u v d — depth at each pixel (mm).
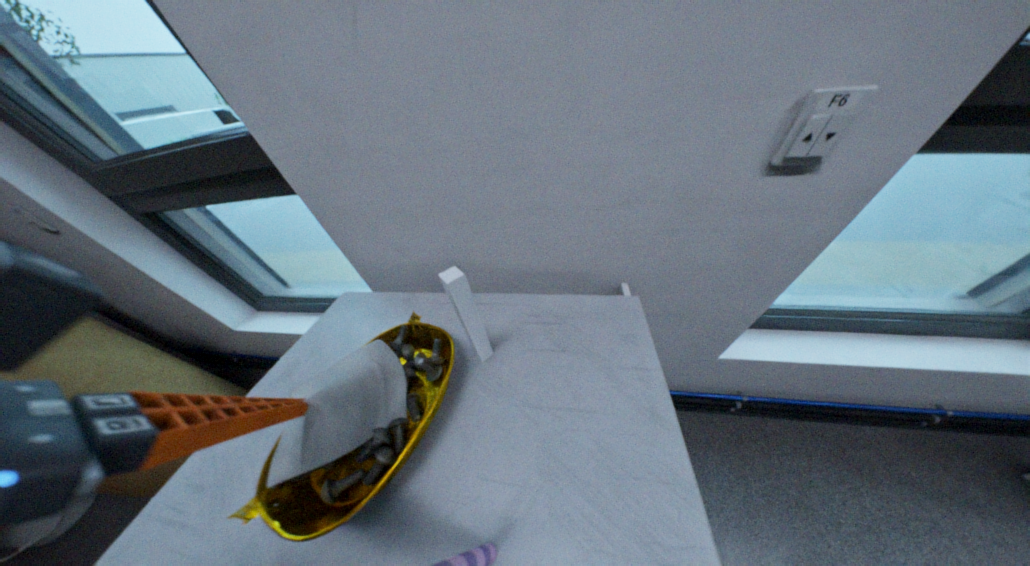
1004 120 353
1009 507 724
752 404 895
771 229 436
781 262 482
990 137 372
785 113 315
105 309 1213
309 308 1140
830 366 710
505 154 409
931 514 747
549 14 282
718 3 256
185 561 270
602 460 303
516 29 296
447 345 407
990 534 692
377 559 259
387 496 300
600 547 247
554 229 504
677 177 397
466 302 324
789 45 269
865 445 908
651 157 381
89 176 684
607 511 267
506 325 487
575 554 246
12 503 90
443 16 295
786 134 329
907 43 249
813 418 963
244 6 305
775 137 337
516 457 317
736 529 794
